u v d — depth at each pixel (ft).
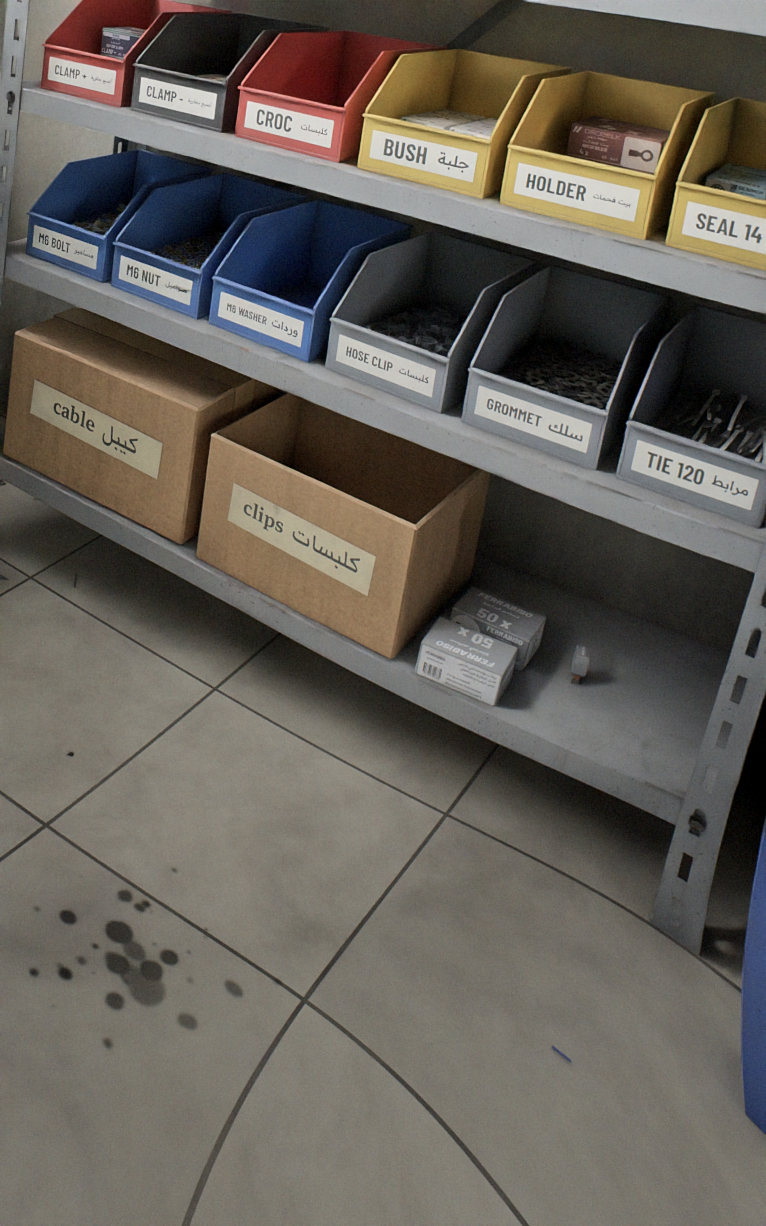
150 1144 2.530
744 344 3.788
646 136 3.636
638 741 3.438
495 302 3.931
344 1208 2.498
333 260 4.778
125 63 4.467
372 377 3.863
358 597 3.885
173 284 4.376
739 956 3.191
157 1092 2.626
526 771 3.896
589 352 4.072
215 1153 2.532
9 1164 2.472
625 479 3.347
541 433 3.503
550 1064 2.819
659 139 3.605
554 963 3.074
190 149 4.180
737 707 3.059
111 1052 2.705
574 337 4.161
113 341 4.863
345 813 3.651
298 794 3.731
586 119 3.864
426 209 3.610
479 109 4.331
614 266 3.253
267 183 5.134
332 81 4.656
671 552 4.113
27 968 2.924
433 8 4.578
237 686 4.285
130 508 4.533
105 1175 2.474
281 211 4.564
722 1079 2.900
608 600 4.274
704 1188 2.714
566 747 3.408
